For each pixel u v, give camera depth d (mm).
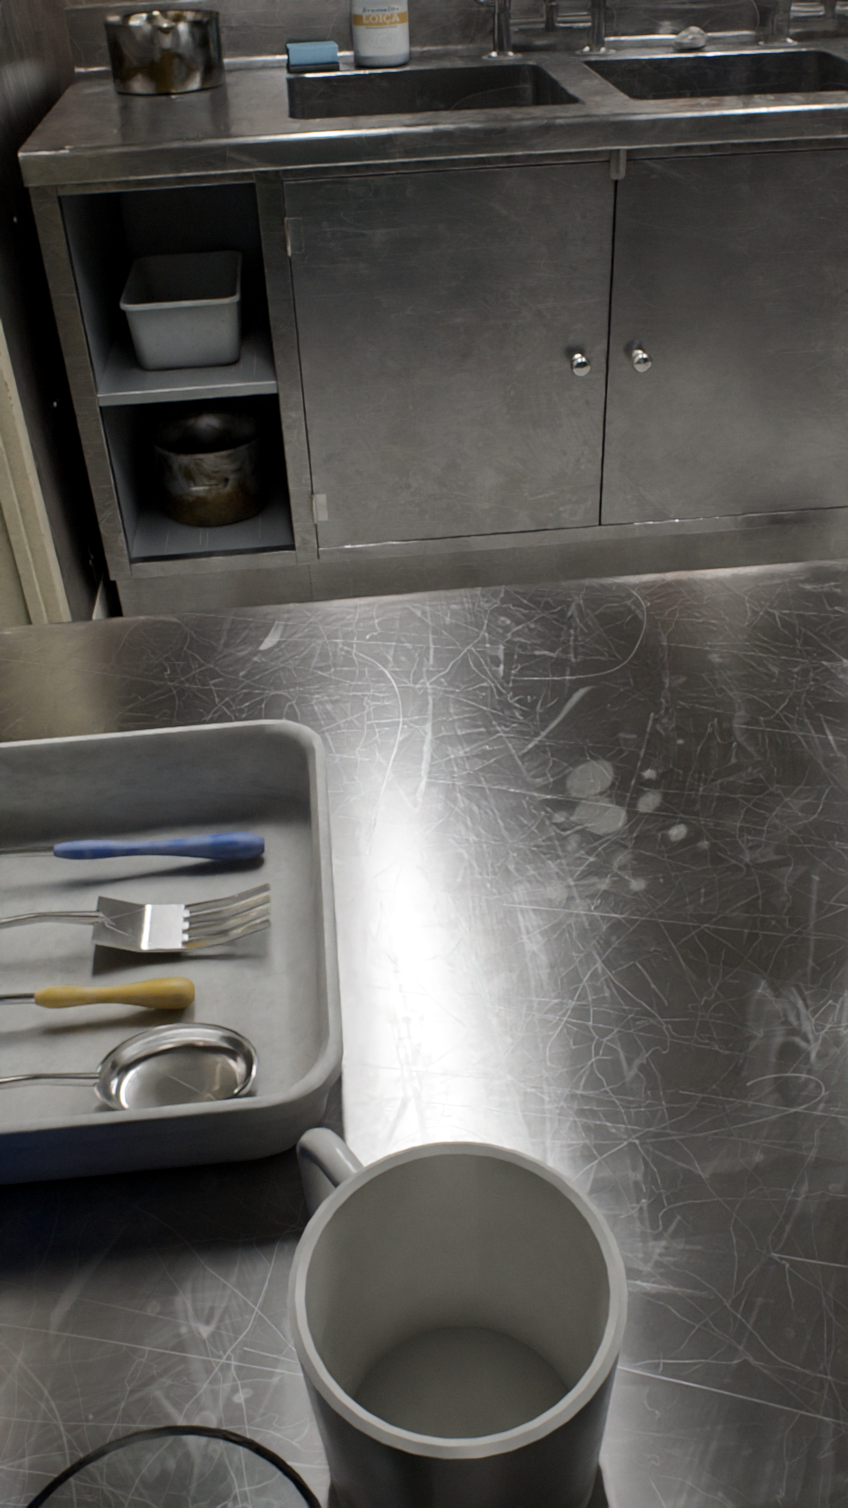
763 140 1897
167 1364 368
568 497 2256
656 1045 457
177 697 650
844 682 639
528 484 2232
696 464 2242
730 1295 379
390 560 2352
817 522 2337
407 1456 264
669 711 624
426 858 544
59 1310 383
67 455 2155
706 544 2399
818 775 579
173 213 2514
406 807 572
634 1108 435
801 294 2073
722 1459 341
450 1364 359
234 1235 402
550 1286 337
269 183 1887
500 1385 353
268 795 567
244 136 1827
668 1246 393
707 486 2270
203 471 2279
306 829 551
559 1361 351
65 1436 352
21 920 493
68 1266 395
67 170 1824
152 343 2100
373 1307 345
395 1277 345
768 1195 406
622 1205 405
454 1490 272
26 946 507
